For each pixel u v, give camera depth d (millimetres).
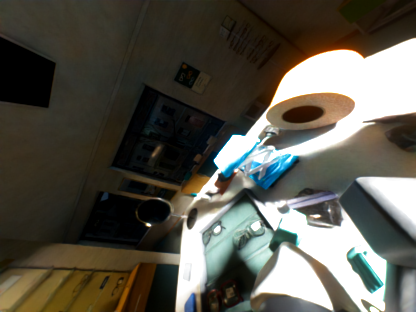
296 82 237
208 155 1994
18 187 1276
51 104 1091
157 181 2505
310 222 205
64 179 1823
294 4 1297
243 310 215
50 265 1212
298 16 1385
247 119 2136
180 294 393
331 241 173
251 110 2073
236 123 2145
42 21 803
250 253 260
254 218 300
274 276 53
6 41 708
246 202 353
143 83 1768
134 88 1741
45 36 852
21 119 988
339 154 222
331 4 1190
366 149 194
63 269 1220
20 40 768
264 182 316
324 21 1338
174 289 1201
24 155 1156
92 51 1177
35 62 859
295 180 268
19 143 1067
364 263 81
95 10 1020
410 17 938
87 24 1025
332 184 207
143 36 1510
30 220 1679
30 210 1583
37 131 1140
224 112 2037
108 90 1620
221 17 1514
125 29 1352
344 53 217
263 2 1386
